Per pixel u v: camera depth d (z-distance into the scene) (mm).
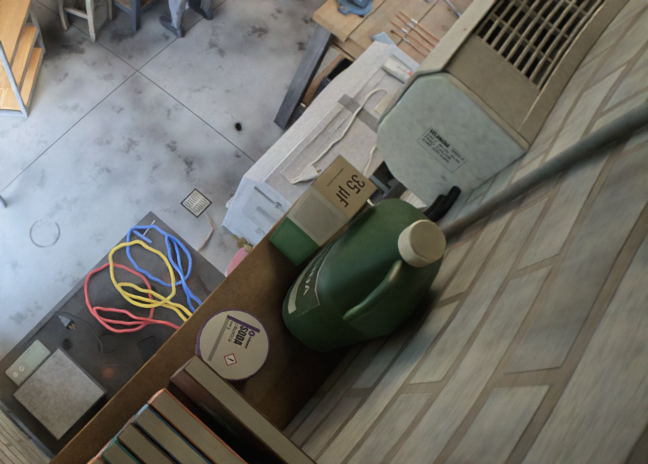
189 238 2546
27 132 2696
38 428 1766
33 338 1840
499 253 476
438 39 1785
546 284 339
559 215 393
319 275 597
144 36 2836
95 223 2570
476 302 449
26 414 1778
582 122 481
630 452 174
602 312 251
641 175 308
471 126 657
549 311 310
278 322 756
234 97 2732
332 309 571
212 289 1872
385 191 1992
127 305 1863
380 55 1534
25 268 2522
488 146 657
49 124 2705
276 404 728
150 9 2887
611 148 377
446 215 813
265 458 596
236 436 654
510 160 640
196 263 1896
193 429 490
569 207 383
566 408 227
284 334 752
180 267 1881
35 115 2720
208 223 2563
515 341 329
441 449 320
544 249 380
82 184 2620
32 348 1803
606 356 224
